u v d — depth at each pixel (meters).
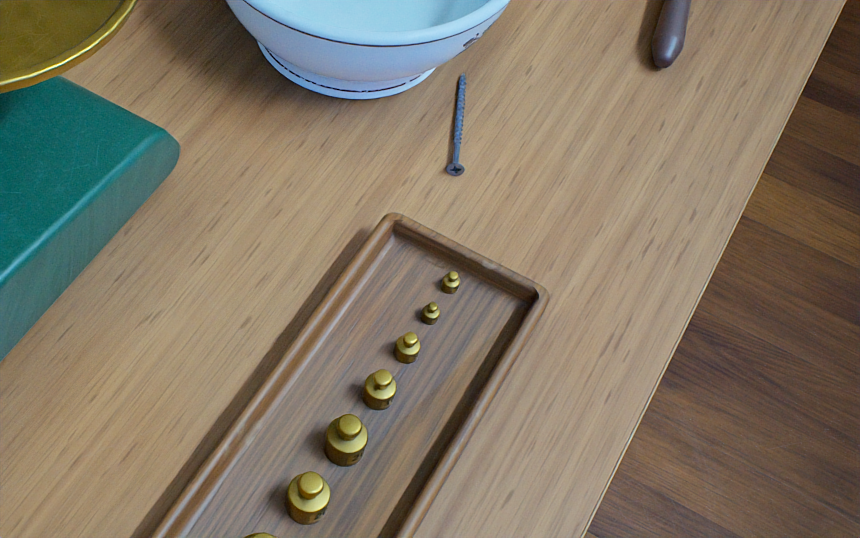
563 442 0.442
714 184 0.522
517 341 0.449
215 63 0.549
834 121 1.806
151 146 0.467
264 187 0.507
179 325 0.464
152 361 0.454
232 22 0.566
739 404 1.502
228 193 0.504
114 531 0.412
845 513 1.420
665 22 0.561
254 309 0.470
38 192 0.439
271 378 0.433
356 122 0.532
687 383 1.516
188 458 0.430
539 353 0.465
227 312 0.469
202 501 0.414
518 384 0.456
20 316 0.435
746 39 0.578
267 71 0.548
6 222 0.427
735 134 0.540
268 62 0.552
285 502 0.417
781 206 1.700
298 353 0.442
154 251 0.484
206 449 0.433
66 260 0.447
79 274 0.466
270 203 0.502
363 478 0.424
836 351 1.557
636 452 1.454
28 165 0.448
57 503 0.417
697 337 1.559
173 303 0.470
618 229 0.504
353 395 0.444
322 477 0.423
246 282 0.478
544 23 0.577
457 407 0.443
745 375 1.528
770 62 0.570
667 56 0.552
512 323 0.467
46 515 0.415
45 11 0.392
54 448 0.430
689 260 0.496
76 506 0.417
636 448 1.457
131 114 0.478
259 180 0.509
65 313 0.464
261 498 0.417
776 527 1.404
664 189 0.518
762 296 1.604
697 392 1.509
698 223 0.508
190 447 0.433
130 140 0.464
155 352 0.456
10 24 0.387
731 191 0.520
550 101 0.546
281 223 0.496
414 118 0.536
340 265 0.485
